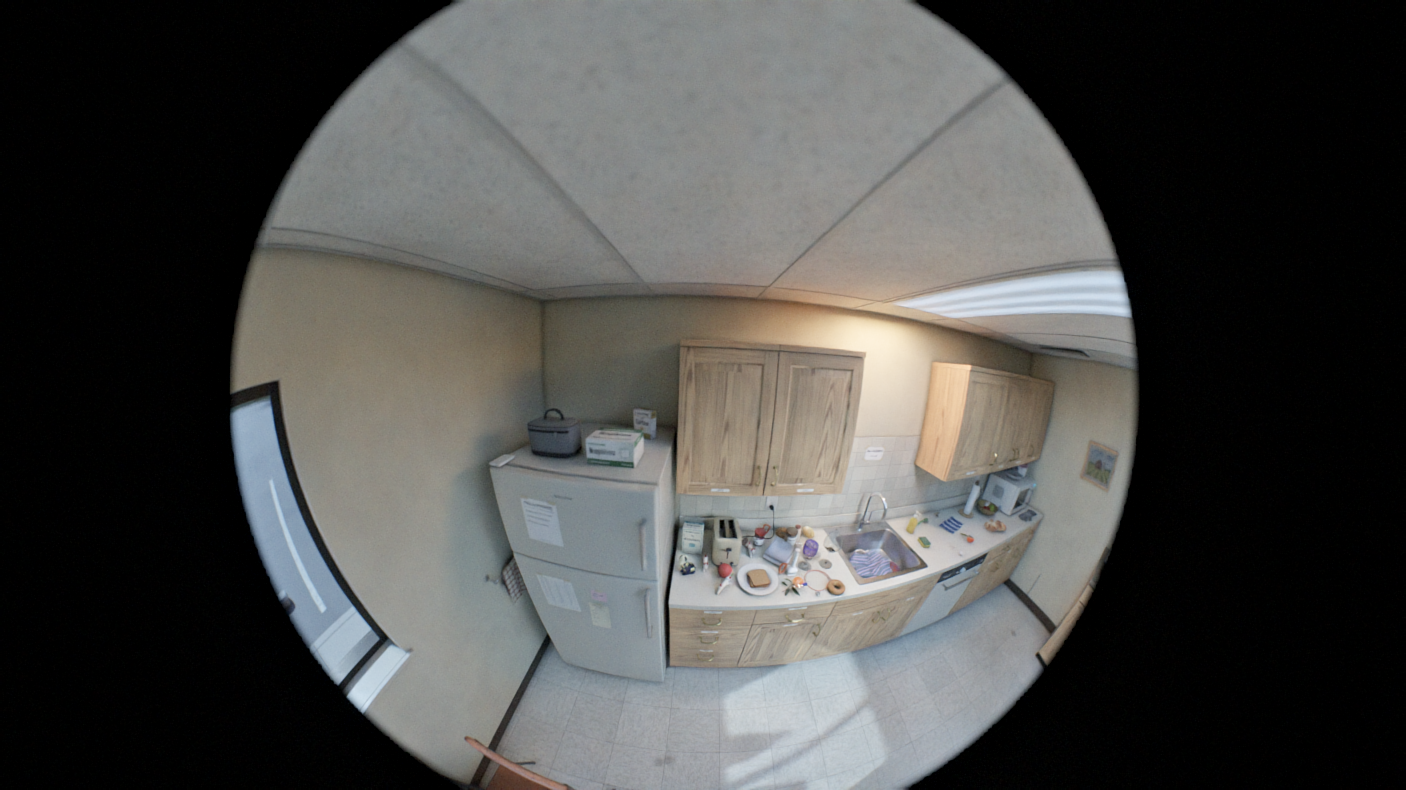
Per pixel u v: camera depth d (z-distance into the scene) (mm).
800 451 1153
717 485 1206
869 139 201
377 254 384
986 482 1432
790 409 1127
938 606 1002
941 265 496
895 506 1514
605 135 252
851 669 994
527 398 1354
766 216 482
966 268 450
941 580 947
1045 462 948
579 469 903
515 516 863
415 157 167
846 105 159
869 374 1382
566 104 183
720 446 1172
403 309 555
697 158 312
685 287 1195
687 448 1182
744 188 387
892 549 1318
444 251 523
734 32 95
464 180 273
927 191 253
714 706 908
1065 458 701
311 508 195
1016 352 1219
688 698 970
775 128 230
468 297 853
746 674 1130
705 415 1151
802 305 1346
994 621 712
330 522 251
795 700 875
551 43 89
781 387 1107
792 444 1149
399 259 470
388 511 480
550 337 1467
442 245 484
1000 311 628
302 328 197
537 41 80
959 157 148
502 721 512
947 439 1162
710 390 1130
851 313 1330
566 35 84
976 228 274
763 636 1056
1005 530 950
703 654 1109
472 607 738
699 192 412
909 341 1324
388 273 464
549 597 946
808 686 957
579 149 275
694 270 921
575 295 1344
